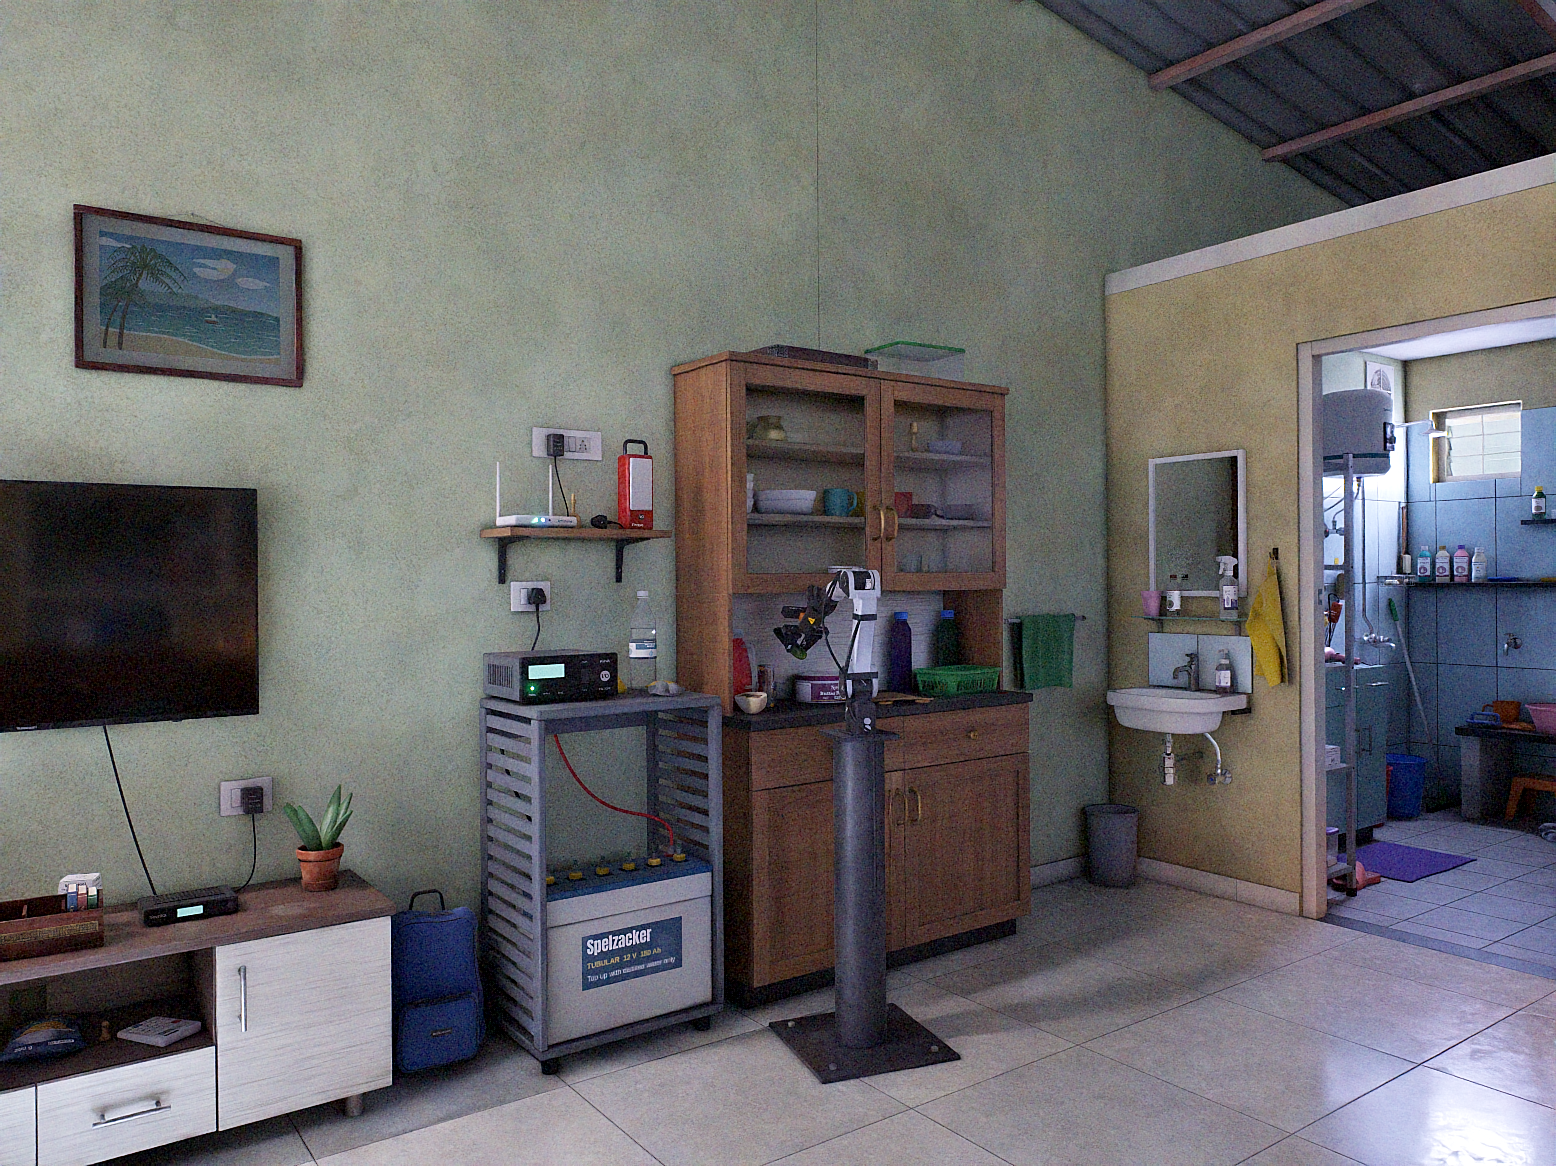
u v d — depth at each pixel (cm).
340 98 296.9
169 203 273.4
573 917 288.7
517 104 325.8
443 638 312.3
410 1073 286.9
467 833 316.1
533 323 328.4
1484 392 602.3
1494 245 357.9
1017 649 444.5
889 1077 282.3
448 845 312.9
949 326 426.8
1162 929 397.9
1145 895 440.2
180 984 271.8
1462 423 676.5
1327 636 574.9
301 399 290.9
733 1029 313.1
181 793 274.3
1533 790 578.1
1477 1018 316.4
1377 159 550.1
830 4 393.8
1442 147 532.4
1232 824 433.6
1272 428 419.2
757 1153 245.6
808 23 388.1
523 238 326.7
